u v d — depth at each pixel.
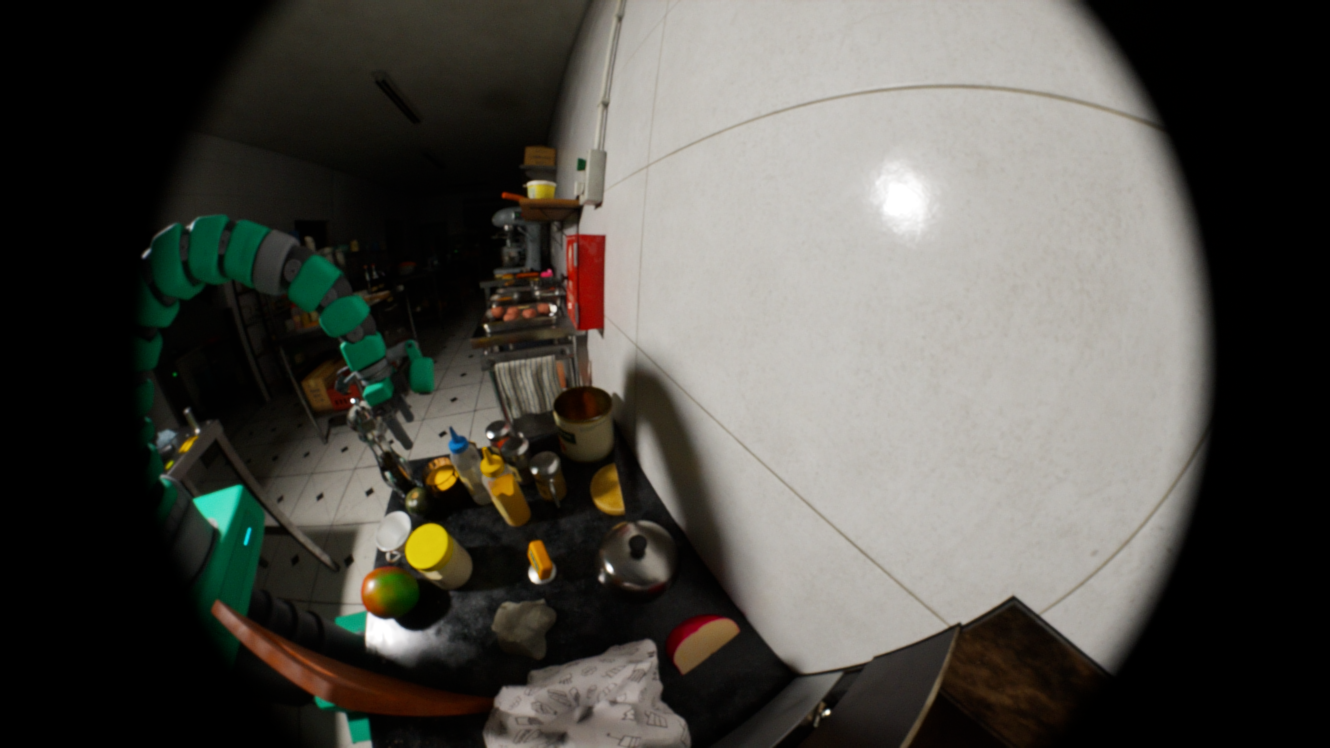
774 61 0.139
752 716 0.137
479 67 1.041
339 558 0.352
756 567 0.278
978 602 0.053
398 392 0.297
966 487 0.087
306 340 0.615
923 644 0.070
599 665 0.169
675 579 0.360
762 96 0.166
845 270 0.156
